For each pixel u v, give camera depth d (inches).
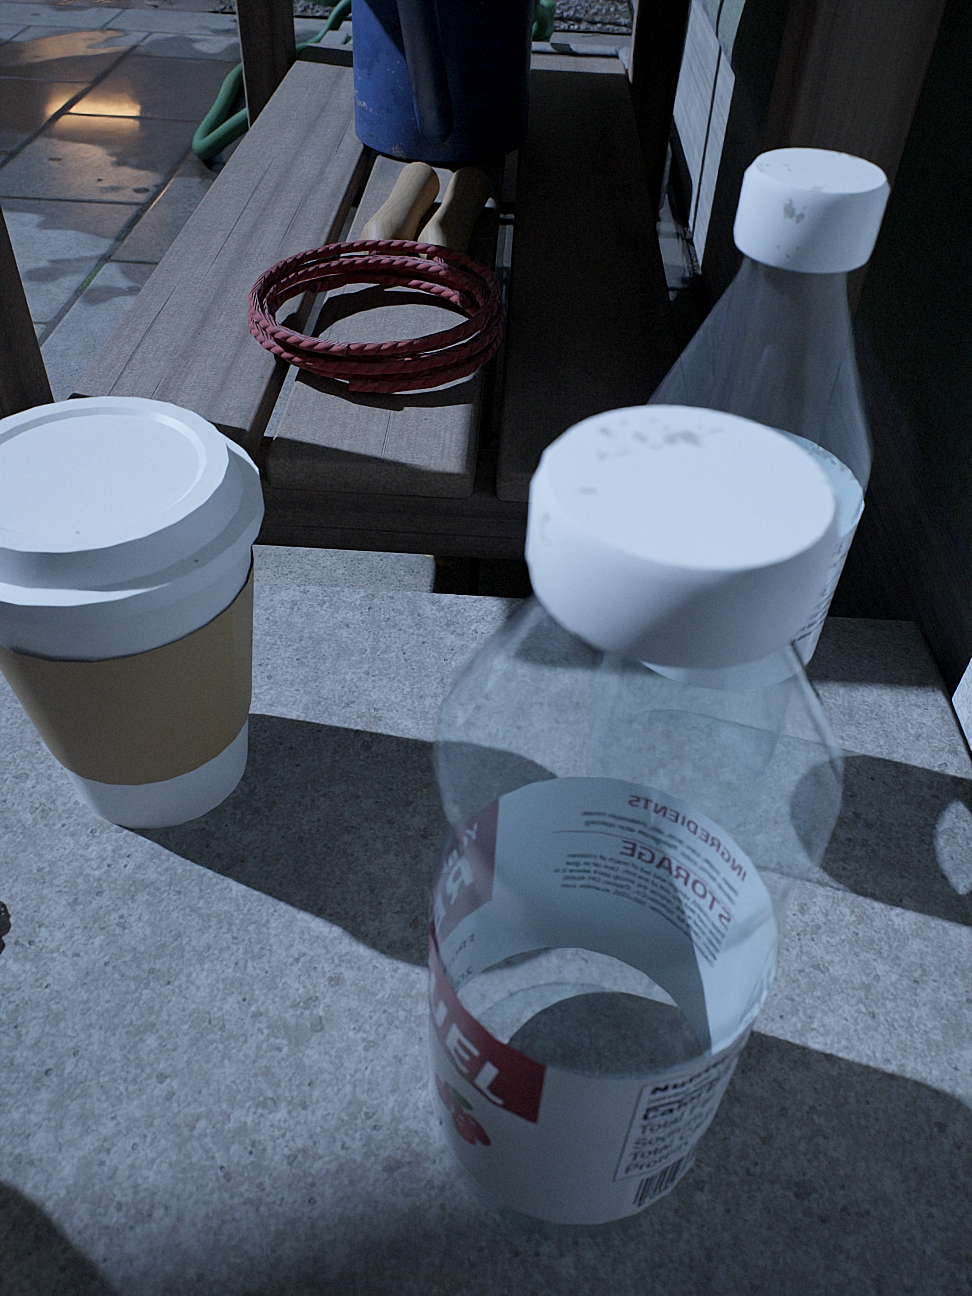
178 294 23.16
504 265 43.07
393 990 12.08
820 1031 11.91
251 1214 10.28
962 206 18.46
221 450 11.51
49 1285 9.76
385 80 28.79
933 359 18.50
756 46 34.41
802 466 6.00
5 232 17.79
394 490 18.79
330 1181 10.53
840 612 23.24
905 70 14.14
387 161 30.00
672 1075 7.80
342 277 22.93
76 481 11.08
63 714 11.72
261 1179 10.52
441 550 20.15
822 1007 12.13
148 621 10.82
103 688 11.28
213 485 11.02
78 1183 10.43
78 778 13.07
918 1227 10.42
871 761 14.97
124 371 20.56
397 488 18.75
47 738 12.46
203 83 60.18
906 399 19.42
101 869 13.14
